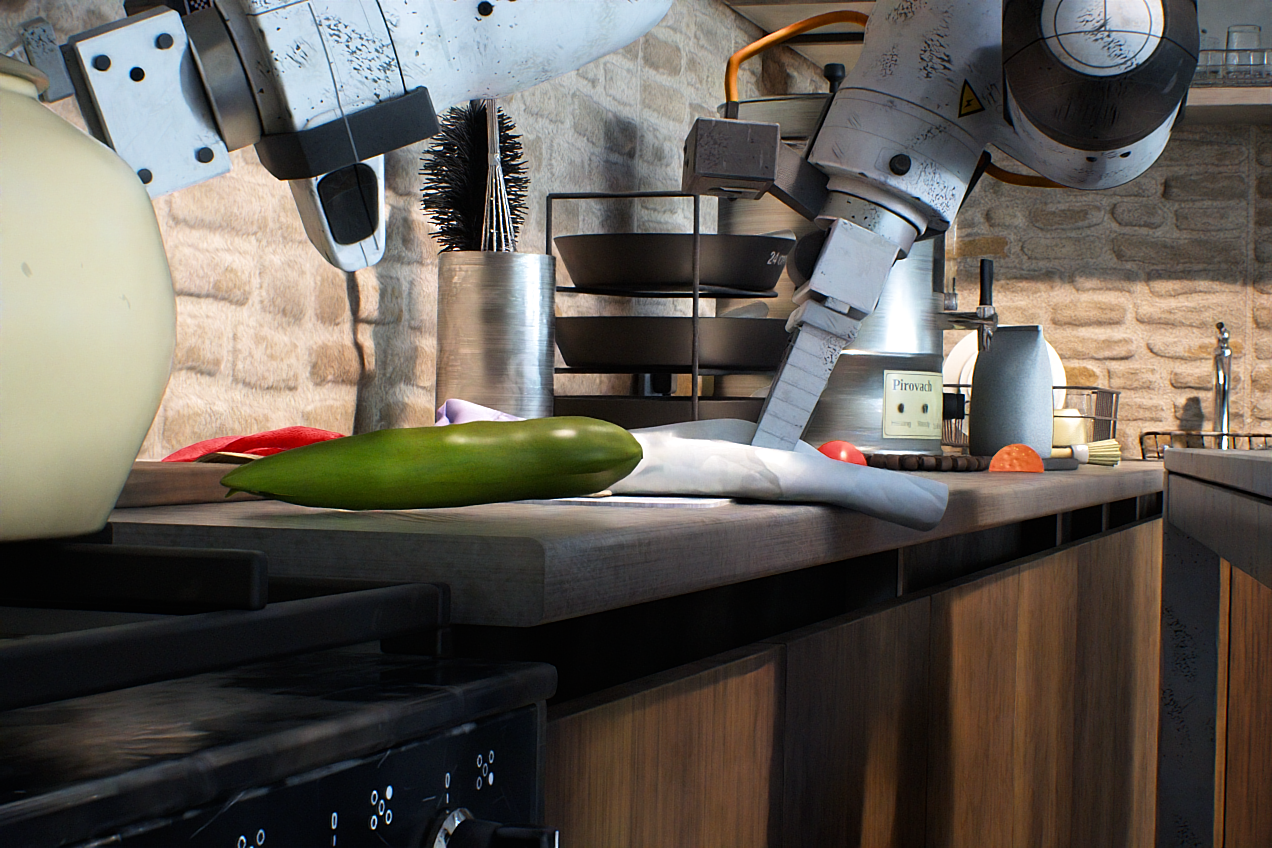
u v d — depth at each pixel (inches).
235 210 75.65
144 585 26.13
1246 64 164.13
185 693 26.58
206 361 73.90
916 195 51.35
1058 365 163.49
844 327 51.42
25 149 25.45
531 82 38.38
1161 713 68.06
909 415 106.10
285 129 37.37
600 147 111.05
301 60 36.27
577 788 35.59
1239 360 174.89
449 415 54.40
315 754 23.96
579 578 33.01
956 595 67.18
